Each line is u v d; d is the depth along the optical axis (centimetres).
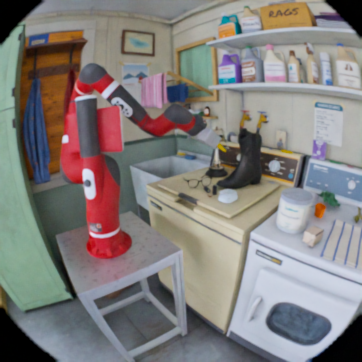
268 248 66.0
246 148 100.4
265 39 98.6
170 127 87.6
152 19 150.1
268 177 118.7
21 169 91.0
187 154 201.1
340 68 66.6
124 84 162.9
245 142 99.3
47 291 108.4
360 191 74.2
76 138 71.0
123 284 64.5
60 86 127.2
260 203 91.9
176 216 104.7
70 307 117.4
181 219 101.8
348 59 60.8
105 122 67.0
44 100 121.6
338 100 86.9
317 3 66.2
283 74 96.6
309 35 74.0
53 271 111.2
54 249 149.6
